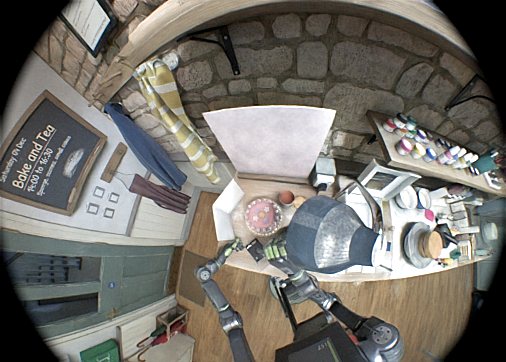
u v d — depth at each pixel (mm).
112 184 664
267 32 191
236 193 635
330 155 638
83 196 438
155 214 1097
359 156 553
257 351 814
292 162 540
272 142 444
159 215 1150
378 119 273
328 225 121
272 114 324
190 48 236
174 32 83
